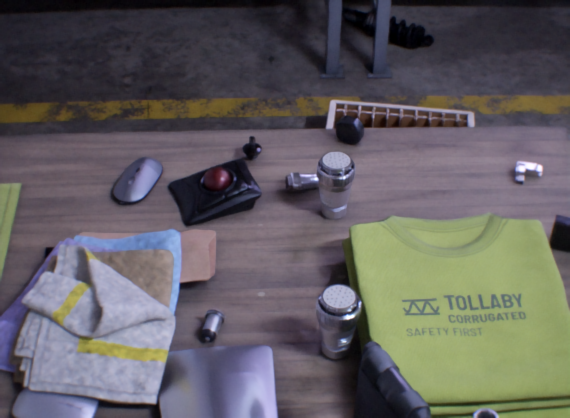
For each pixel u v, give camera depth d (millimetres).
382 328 1344
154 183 1649
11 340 1367
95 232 1568
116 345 1323
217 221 1593
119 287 1371
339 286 1348
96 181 1660
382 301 1383
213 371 1324
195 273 1461
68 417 1274
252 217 1601
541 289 1406
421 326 1354
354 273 1453
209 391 1284
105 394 1297
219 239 1562
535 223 1508
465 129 1787
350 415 1315
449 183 1674
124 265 1421
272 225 1588
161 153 1718
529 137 1774
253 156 1700
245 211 1612
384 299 1387
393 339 1333
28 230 1568
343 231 1581
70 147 1727
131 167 1657
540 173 1692
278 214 1608
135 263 1417
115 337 1329
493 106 3254
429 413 1109
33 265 1510
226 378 1312
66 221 1585
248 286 1488
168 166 1692
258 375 1336
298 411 1319
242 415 1251
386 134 1770
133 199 1614
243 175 1621
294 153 1725
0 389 1330
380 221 1519
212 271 1508
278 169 1692
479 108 3244
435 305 1384
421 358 1313
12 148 1723
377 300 1382
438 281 1419
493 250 1472
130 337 1334
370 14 3514
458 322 1364
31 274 1496
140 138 1749
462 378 1287
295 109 3216
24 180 1659
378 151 1734
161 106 3216
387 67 3399
